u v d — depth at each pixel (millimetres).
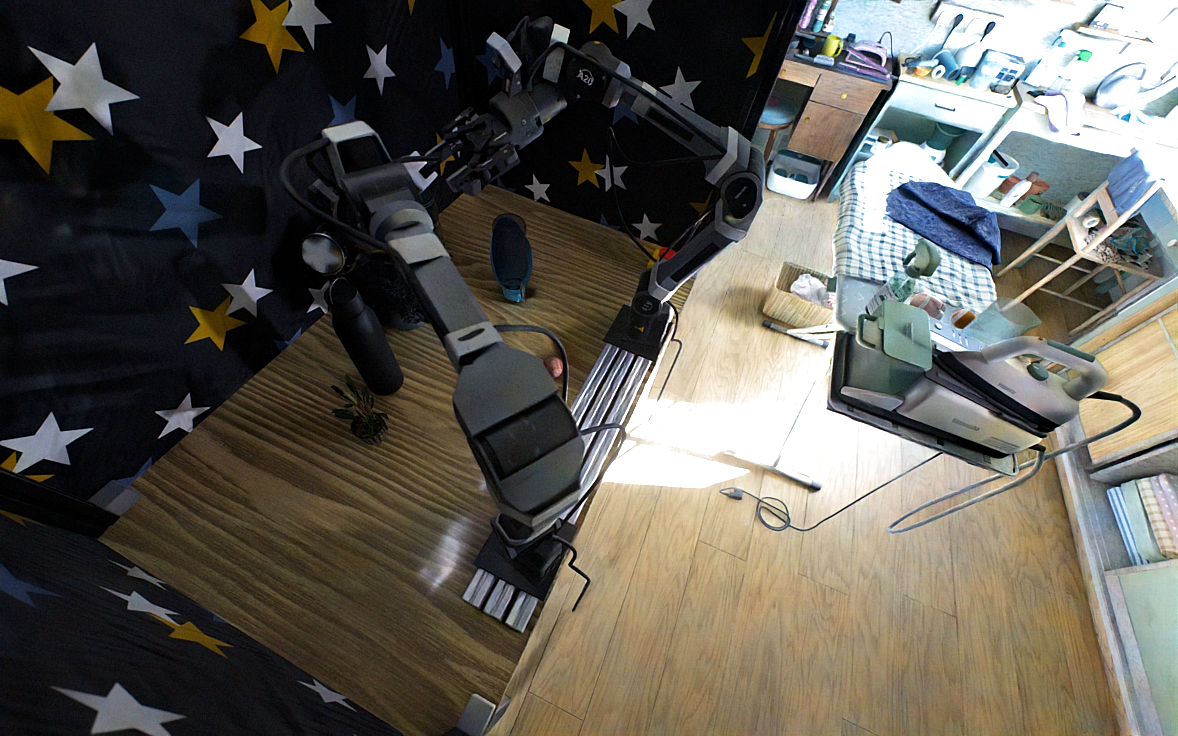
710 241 739
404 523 752
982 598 1637
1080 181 2738
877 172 1593
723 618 1521
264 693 464
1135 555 1664
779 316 2345
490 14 973
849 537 1724
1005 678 1493
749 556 1648
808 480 1818
